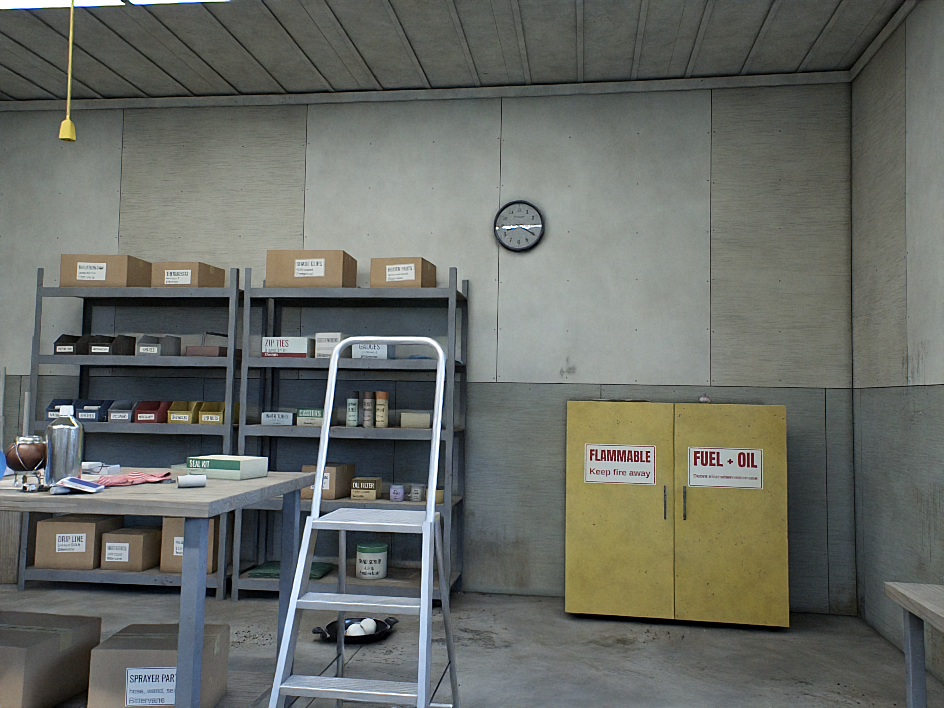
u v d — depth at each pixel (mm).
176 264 4501
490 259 4624
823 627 3981
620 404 4007
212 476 2393
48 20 4032
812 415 4313
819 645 3683
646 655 3461
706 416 3943
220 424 4374
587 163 4580
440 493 4205
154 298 4831
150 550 4463
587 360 4504
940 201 3277
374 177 4759
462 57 4315
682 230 4477
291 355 4392
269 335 4787
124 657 2143
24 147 5102
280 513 4702
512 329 4578
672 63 4349
